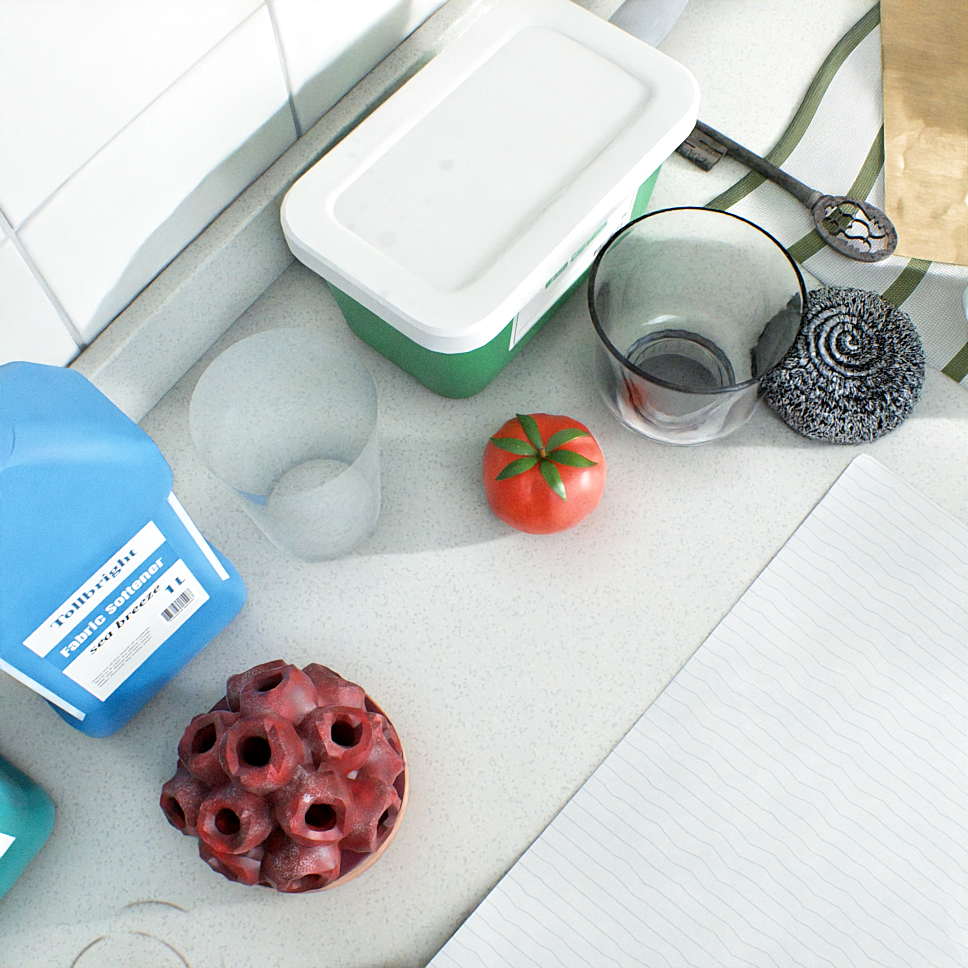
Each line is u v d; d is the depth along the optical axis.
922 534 0.572
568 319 0.619
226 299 0.599
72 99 0.445
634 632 0.557
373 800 0.484
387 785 0.493
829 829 0.520
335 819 0.471
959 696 0.542
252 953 0.504
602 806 0.526
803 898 0.509
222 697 0.547
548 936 0.504
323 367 0.610
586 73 0.558
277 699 0.476
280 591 0.566
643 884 0.513
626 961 0.500
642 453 0.590
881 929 0.503
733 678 0.547
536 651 0.554
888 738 0.535
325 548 0.574
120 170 0.496
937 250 0.632
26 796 0.497
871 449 0.590
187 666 0.552
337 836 0.470
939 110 0.669
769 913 0.507
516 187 0.533
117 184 0.500
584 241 0.536
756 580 0.565
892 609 0.558
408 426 0.597
